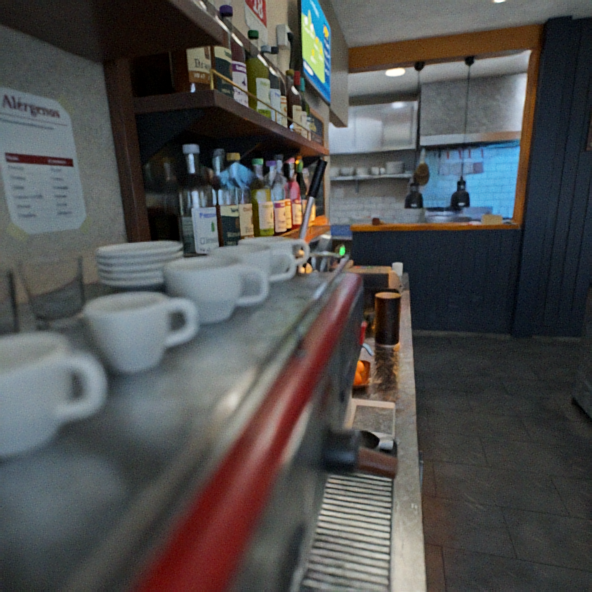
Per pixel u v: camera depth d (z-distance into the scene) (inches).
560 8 127.44
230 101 32.91
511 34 141.59
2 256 23.21
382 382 51.26
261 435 9.06
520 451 93.61
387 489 26.10
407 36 146.05
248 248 22.45
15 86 23.65
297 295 20.72
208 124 38.24
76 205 28.22
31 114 24.59
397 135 229.22
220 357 13.13
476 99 204.84
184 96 30.84
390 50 152.02
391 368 55.18
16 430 8.02
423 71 190.52
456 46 146.52
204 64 32.98
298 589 10.64
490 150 231.87
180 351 13.76
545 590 61.39
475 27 140.11
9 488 7.44
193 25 23.67
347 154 251.24
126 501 7.02
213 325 16.40
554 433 99.90
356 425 40.04
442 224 165.82
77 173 28.22
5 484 7.55
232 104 33.31
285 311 17.99
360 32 140.74
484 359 144.01
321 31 92.58
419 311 174.26
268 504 7.88
